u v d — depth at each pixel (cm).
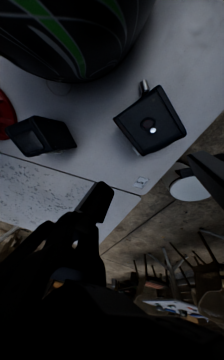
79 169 35.4
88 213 6.2
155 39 17.2
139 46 17.9
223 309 111.6
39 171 39.4
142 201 132.1
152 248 195.9
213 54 17.0
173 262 212.9
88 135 28.3
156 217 144.5
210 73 18.2
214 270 114.4
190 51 17.3
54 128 23.1
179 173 64.6
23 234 280.5
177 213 132.9
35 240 5.3
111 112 24.2
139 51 18.3
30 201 52.5
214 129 77.4
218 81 18.6
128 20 10.6
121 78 20.7
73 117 26.4
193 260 193.4
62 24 9.0
